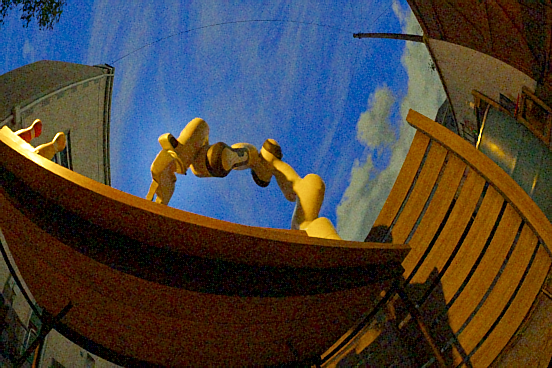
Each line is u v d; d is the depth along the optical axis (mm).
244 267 268
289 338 487
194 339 355
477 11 489
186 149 528
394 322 725
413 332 611
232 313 332
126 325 280
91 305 227
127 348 334
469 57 993
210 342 377
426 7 1059
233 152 645
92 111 3566
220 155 566
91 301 223
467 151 488
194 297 281
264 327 398
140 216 191
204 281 217
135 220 191
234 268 258
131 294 242
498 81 708
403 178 901
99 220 171
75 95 2496
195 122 580
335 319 529
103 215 171
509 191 256
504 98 682
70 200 142
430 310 566
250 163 864
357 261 384
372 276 384
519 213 201
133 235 198
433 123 682
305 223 695
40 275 141
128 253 180
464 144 504
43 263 140
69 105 2327
